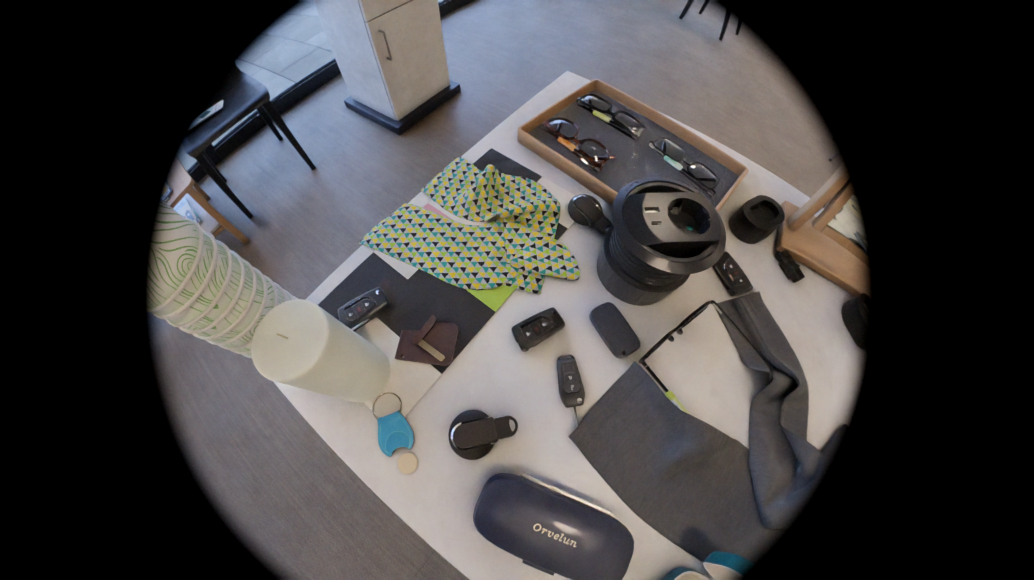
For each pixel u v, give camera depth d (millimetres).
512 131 565
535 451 353
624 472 341
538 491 298
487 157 534
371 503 957
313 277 1292
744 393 375
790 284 438
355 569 872
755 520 311
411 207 489
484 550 312
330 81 1890
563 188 509
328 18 1244
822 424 353
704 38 2179
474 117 1692
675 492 330
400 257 451
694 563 299
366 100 1636
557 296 431
